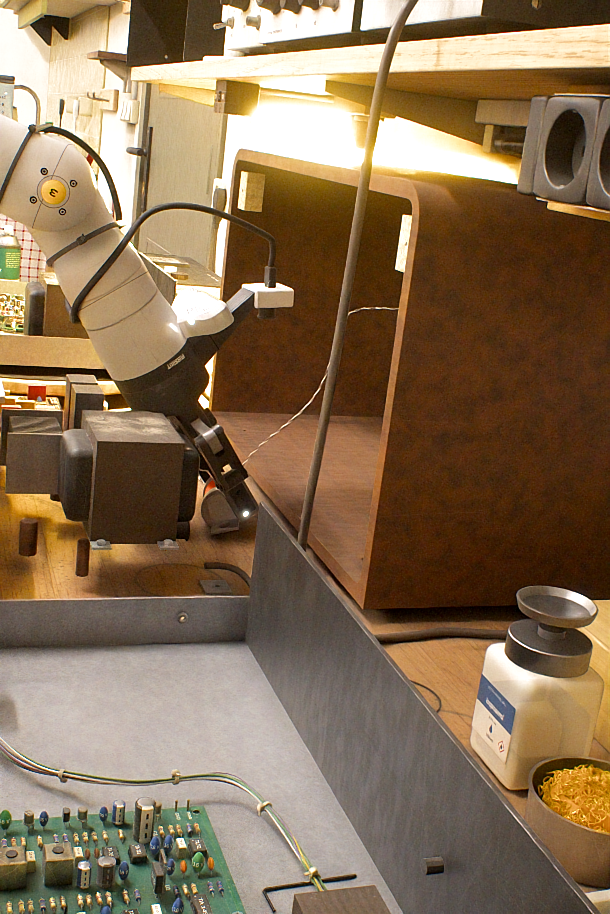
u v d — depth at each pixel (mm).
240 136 2243
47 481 913
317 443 748
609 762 632
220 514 1008
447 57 680
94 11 4207
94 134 4115
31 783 579
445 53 683
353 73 831
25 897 477
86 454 816
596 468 882
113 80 3782
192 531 1005
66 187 841
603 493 891
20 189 837
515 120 902
